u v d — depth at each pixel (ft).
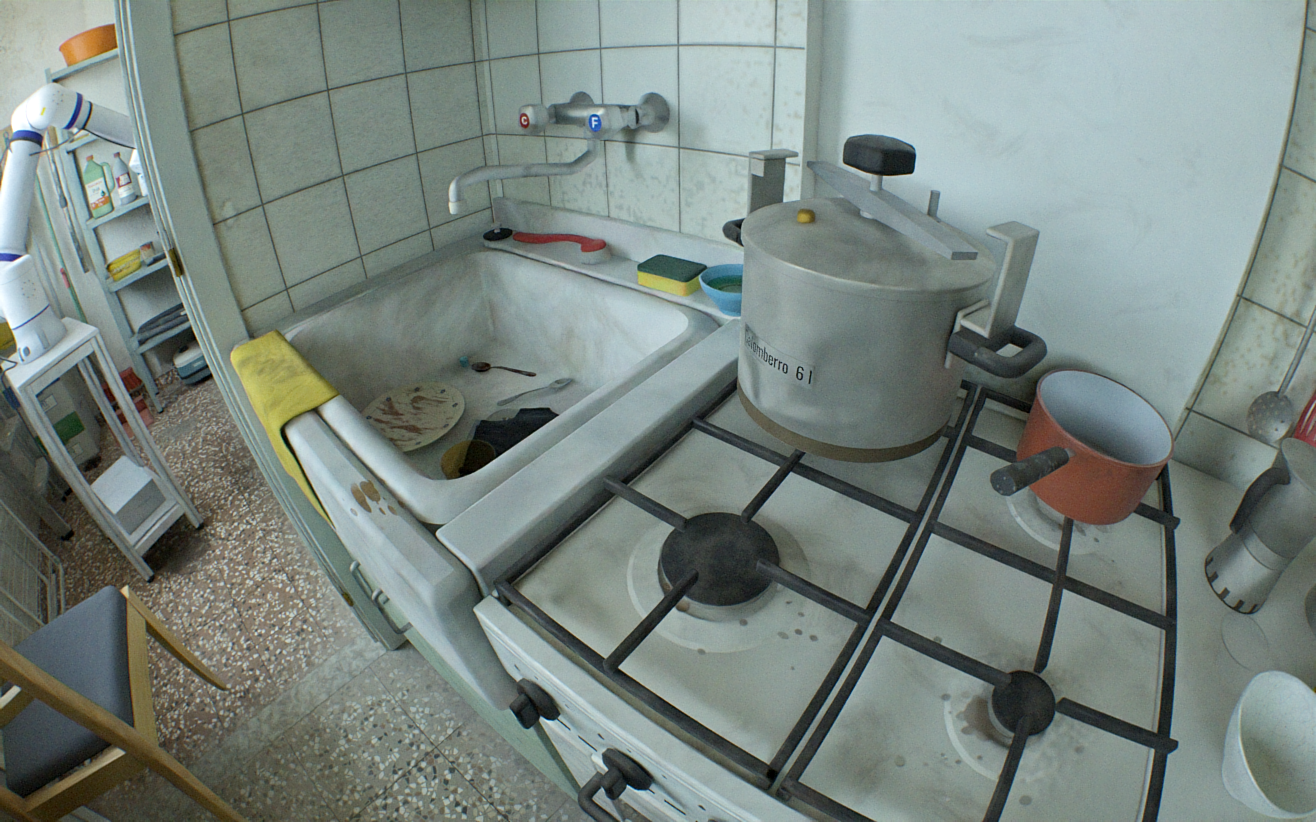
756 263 1.420
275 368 2.043
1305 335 1.046
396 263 3.032
